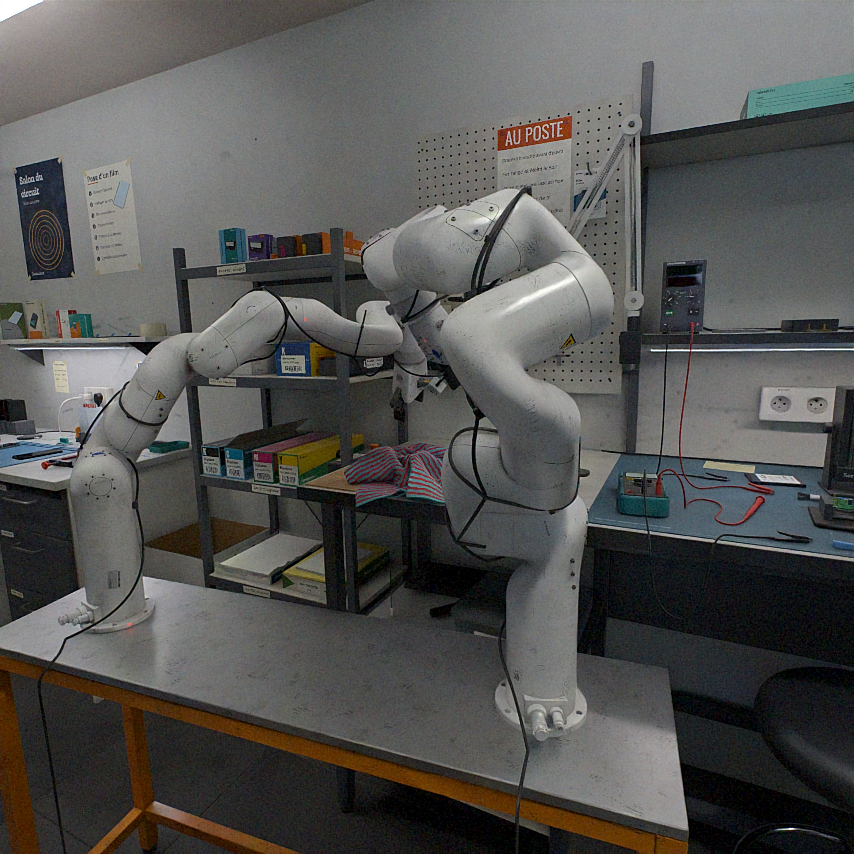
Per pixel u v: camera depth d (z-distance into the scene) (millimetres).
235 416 2122
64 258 2428
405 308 901
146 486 1992
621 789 620
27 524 1839
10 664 934
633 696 775
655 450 1456
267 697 790
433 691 795
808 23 1177
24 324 2506
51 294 2517
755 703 935
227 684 821
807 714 867
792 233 1248
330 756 721
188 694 800
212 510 2268
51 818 1425
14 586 1946
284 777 1540
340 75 1688
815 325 1091
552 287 502
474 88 1513
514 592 710
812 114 1031
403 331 1190
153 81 2031
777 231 1260
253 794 1486
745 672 1446
